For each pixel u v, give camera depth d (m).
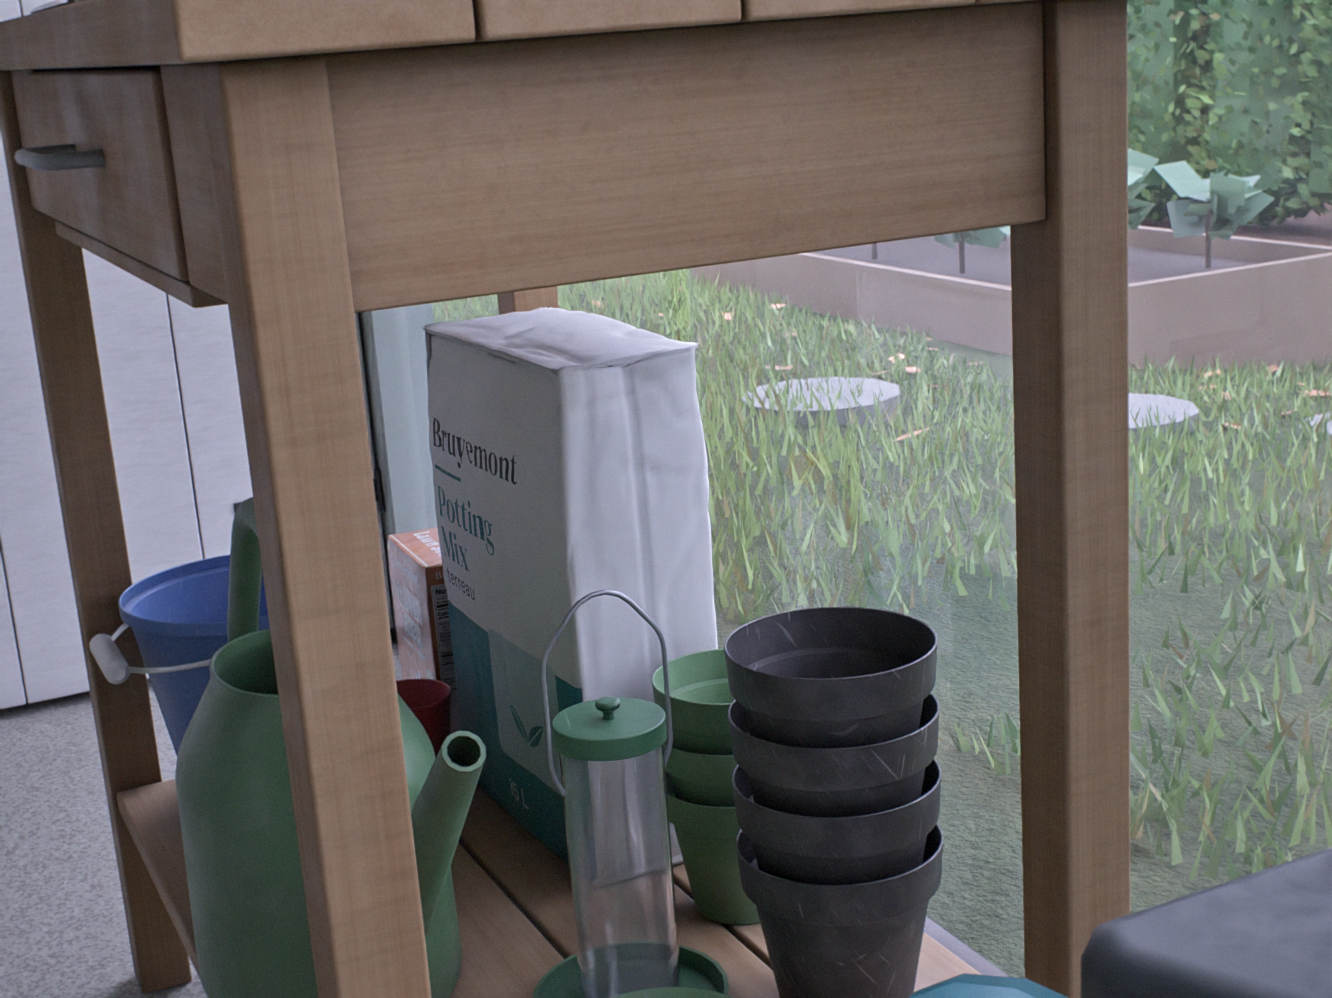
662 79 0.827
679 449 1.307
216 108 0.748
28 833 2.012
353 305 0.786
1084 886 1.027
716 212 0.853
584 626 1.302
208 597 1.597
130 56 0.798
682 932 1.282
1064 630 0.984
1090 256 0.939
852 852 1.079
